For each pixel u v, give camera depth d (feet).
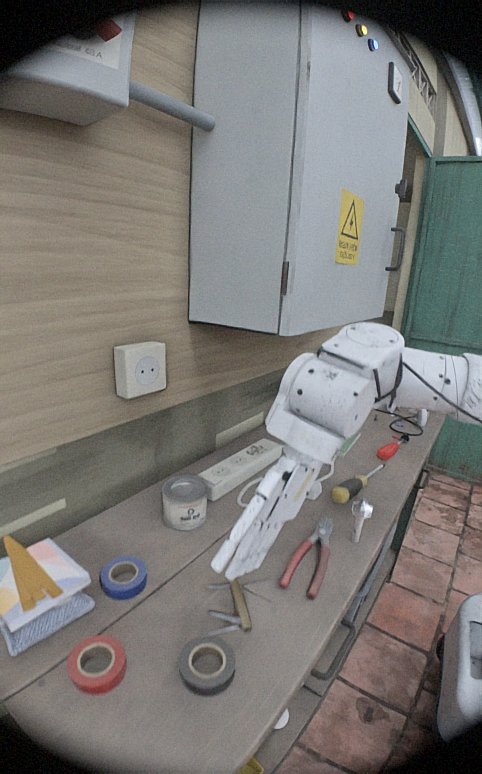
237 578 1.621
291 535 1.918
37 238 1.399
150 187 1.765
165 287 2.024
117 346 1.866
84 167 1.465
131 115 1.557
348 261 2.238
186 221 2.019
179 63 1.657
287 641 1.322
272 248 1.760
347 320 2.480
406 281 7.557
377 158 2.250
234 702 1.089
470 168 6.103
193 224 2.019
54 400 1.654
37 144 1.279
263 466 2.529
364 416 1.435
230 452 2.778
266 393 3.405
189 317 2.221
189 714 1.041
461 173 6.229
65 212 1.461
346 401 1.272
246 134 1.674
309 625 1.394
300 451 1.376
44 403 1.617
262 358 3.072
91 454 1.970
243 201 1.788
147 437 2.287
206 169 1.869
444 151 7.451
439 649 3.601
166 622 1.377
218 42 1.606
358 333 1.478
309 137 1.542
